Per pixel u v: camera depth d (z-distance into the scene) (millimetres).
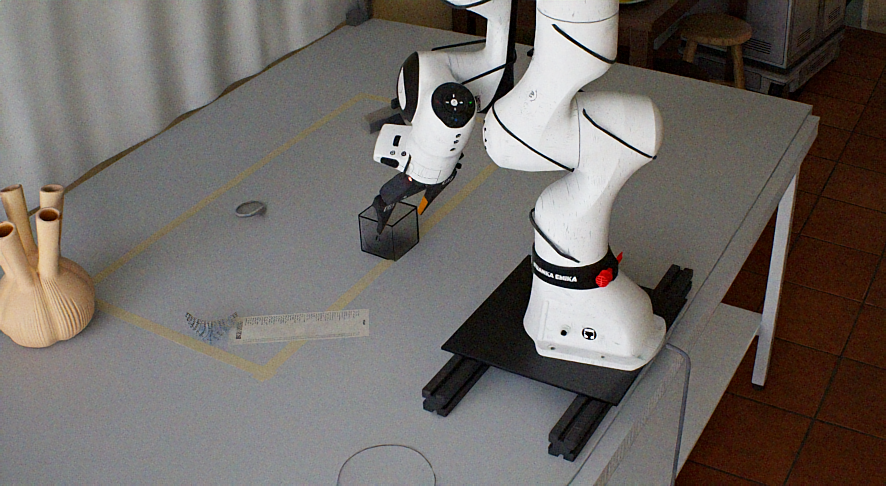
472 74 1662
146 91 2361
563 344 1629
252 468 1492
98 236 2044
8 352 1726
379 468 1490
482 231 2019
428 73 1631
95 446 1528
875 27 5215
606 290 1591
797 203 3752
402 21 3428
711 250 1941
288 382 1656
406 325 1776
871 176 3913
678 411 2497
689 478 2619
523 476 1469
